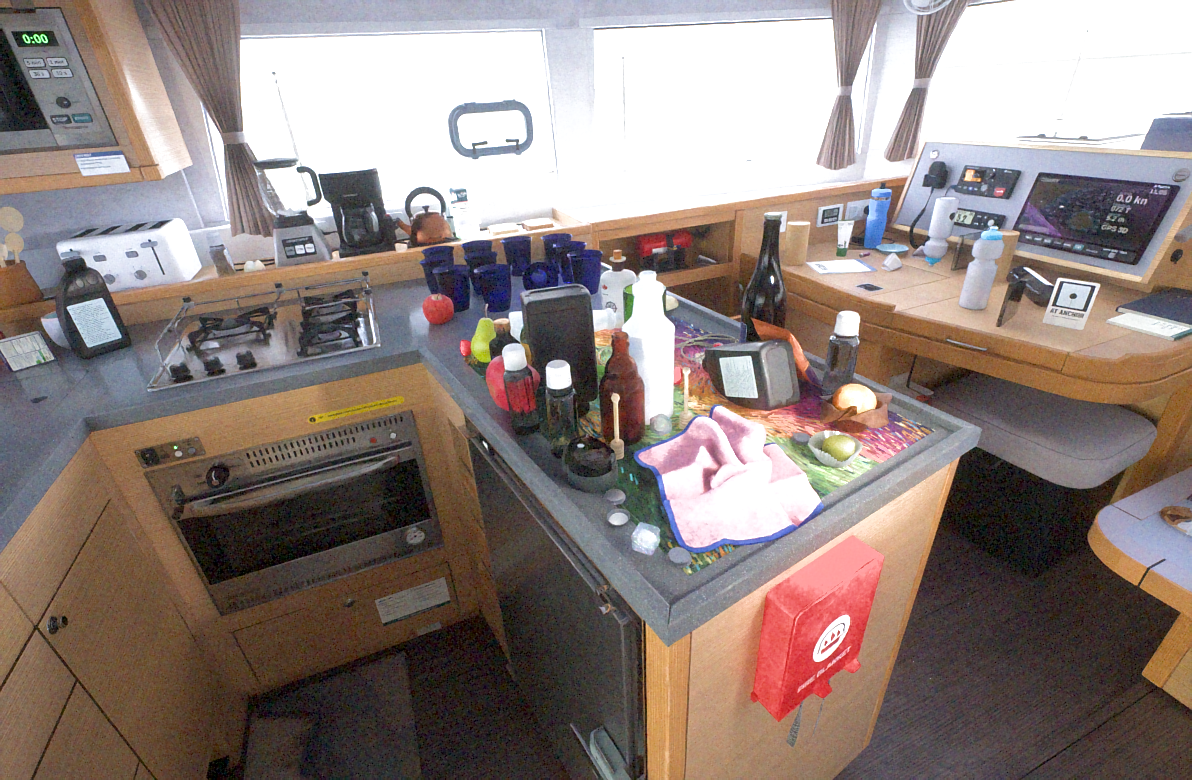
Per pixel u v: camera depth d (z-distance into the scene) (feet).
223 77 5.440
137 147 4.528
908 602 3.365
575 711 3.285
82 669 2.961
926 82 7.312
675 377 3.376
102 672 3.114
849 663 2.714
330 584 4.683
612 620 2.316
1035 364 4.747
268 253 6.355
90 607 3.146
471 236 6.131
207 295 5.194
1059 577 5.709
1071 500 5.212
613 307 4.242
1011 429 5.378
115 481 3.700
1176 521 4.537
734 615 2.206
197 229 6.032
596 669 2.699
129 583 3.581
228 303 5.288
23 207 5.428
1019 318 5.224
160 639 3.784
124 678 3.296
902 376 6.151
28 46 4.041
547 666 3.556
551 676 3.543
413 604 5.118
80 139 4.361
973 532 6.112
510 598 3.904
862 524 2.552
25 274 4.930
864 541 2.640
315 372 3.867
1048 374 4.691
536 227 6.557
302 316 4.758
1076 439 5.093
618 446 2.777
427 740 4.611
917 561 3.171
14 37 3.996
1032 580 5.695
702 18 6.969
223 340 4.517
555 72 6.844
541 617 3.316
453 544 5.007
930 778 4.161
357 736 4.650
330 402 4.035
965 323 5.191
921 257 7.035
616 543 2.305
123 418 3.527
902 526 2.836
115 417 3.507
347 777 4.372
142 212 5.799
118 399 3.736
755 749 2.896
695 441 2.893
